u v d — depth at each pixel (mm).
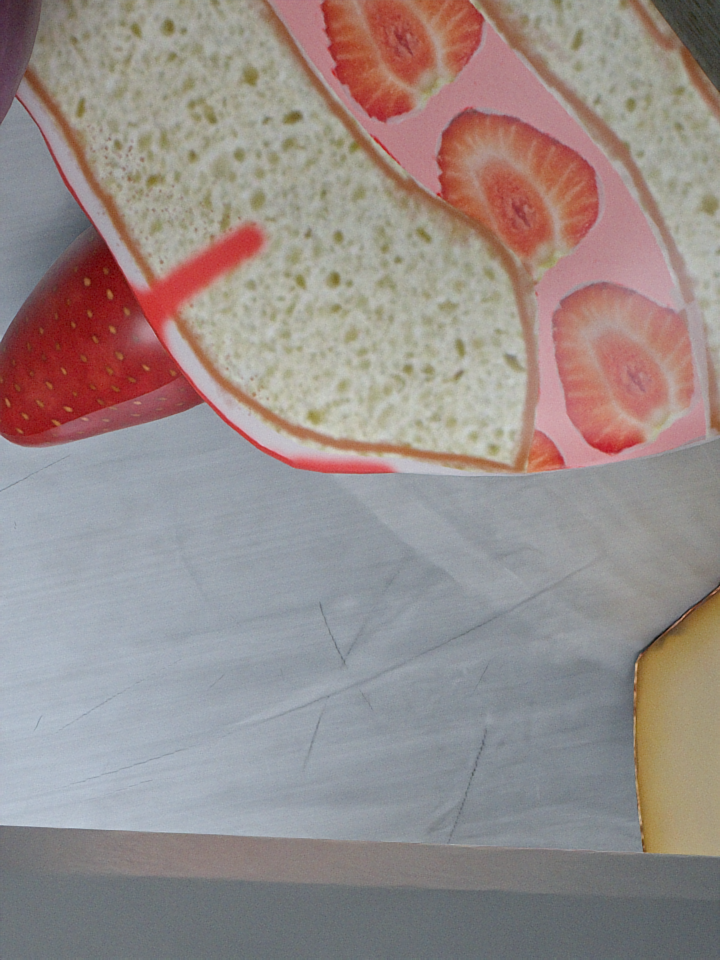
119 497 385
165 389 323
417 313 291
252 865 73
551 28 274
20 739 426
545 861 75
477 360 290
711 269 279
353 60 284
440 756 442
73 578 398
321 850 75
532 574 409
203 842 75
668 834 408
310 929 69
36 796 438
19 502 384
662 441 289
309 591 406
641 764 418
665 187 277
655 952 69
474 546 402
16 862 73
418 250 289
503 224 284
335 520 394
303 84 287
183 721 427
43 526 388
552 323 286
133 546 394
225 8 287
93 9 293
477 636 419
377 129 286
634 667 430
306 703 427
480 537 401
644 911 71
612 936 69
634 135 276
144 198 299
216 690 422
